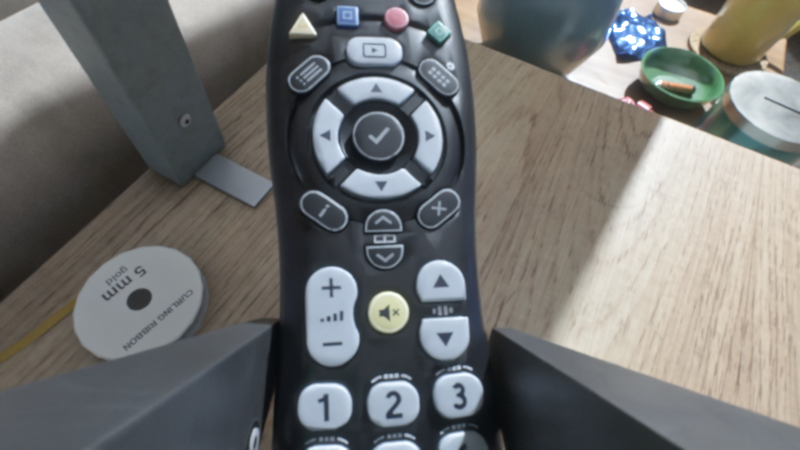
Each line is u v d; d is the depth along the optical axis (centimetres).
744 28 51.7
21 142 23.5
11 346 20.8
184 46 21.4
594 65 54.7
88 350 20.9
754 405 21.5
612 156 29.5
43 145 24.1
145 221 24.7
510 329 10.9
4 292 24.5
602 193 27.8
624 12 59.5
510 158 28.9
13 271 24.5
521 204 27.0
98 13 17.0
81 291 21.4
